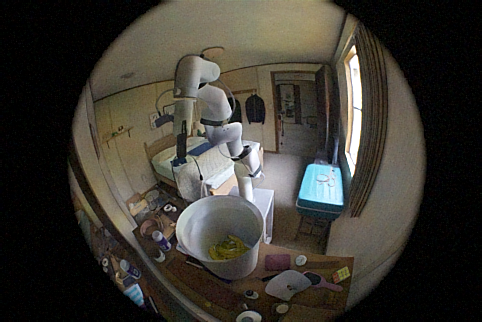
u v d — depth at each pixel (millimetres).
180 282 379
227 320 226
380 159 428
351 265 340
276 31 954
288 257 495
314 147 3787
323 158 1816
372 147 461
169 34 652
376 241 280
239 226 572
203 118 606
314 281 337
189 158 2399
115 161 1681
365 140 559
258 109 3269
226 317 240
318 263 430
